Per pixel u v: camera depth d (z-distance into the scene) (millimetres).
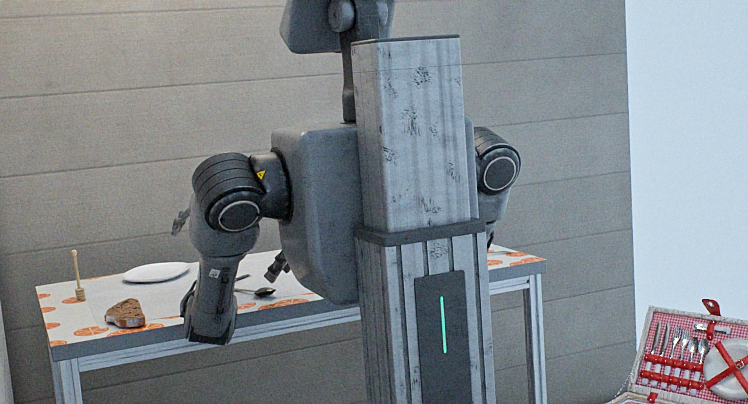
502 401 2792
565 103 2770
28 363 2231
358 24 1374
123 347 1625
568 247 2830
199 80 2325
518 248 2757
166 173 2316
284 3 2392
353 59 1275
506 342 2775
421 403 1269
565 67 2757
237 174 1331
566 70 2759
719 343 2447
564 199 2805
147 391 2355
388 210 1236
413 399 1263
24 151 2177
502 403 2793
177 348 1676
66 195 2226
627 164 2886
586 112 2804
